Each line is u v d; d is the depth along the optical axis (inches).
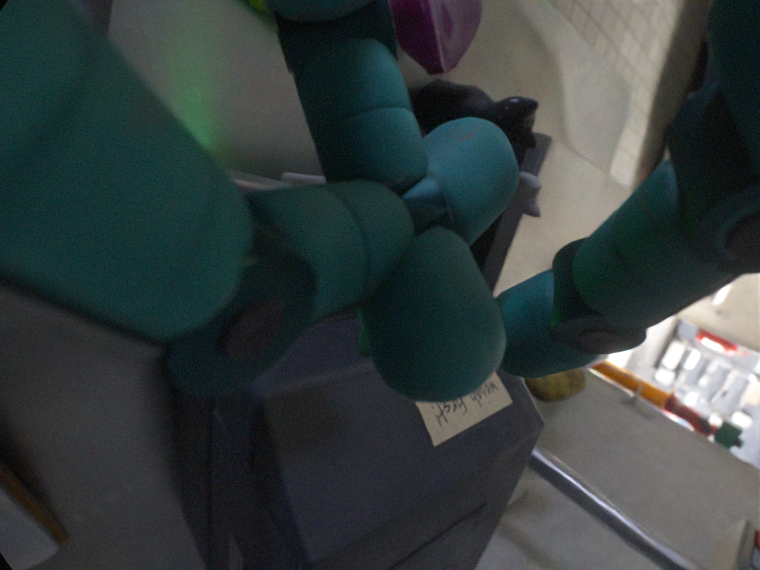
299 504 6.81
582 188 17.94
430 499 8.34
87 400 10.75
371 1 2.45
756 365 245.76
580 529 29.13
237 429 8.27
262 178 5.59
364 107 2.47
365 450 8.04
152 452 12.77
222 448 9.21
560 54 18.19
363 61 2.46
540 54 17.29
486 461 9.60
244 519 8.57
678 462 41.44
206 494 10.92
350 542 6.93
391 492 7.87
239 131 10.72
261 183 5.06
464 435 9.64
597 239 2.55
